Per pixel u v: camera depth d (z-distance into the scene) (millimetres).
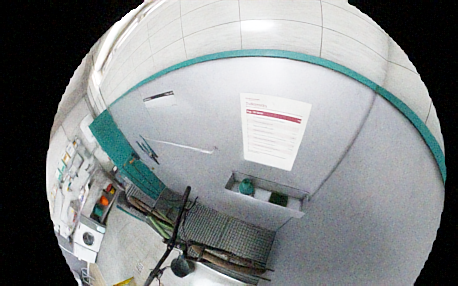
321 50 146
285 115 323
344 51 115
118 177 1887
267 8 86
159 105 444
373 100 156
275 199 618
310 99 255
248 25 144
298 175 506
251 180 670
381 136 146
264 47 193
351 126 250
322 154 373
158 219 996
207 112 411
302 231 546
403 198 73
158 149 836
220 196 1100
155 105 450
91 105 754
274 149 445
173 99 397
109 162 1776
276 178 582
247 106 344
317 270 254
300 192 590
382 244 89
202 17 121
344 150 319
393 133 105
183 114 454
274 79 250
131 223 1600
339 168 354
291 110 303
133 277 960
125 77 317
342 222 249
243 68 248
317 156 389
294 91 256
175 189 1752
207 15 116
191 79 309
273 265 827
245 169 618
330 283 166
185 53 236
